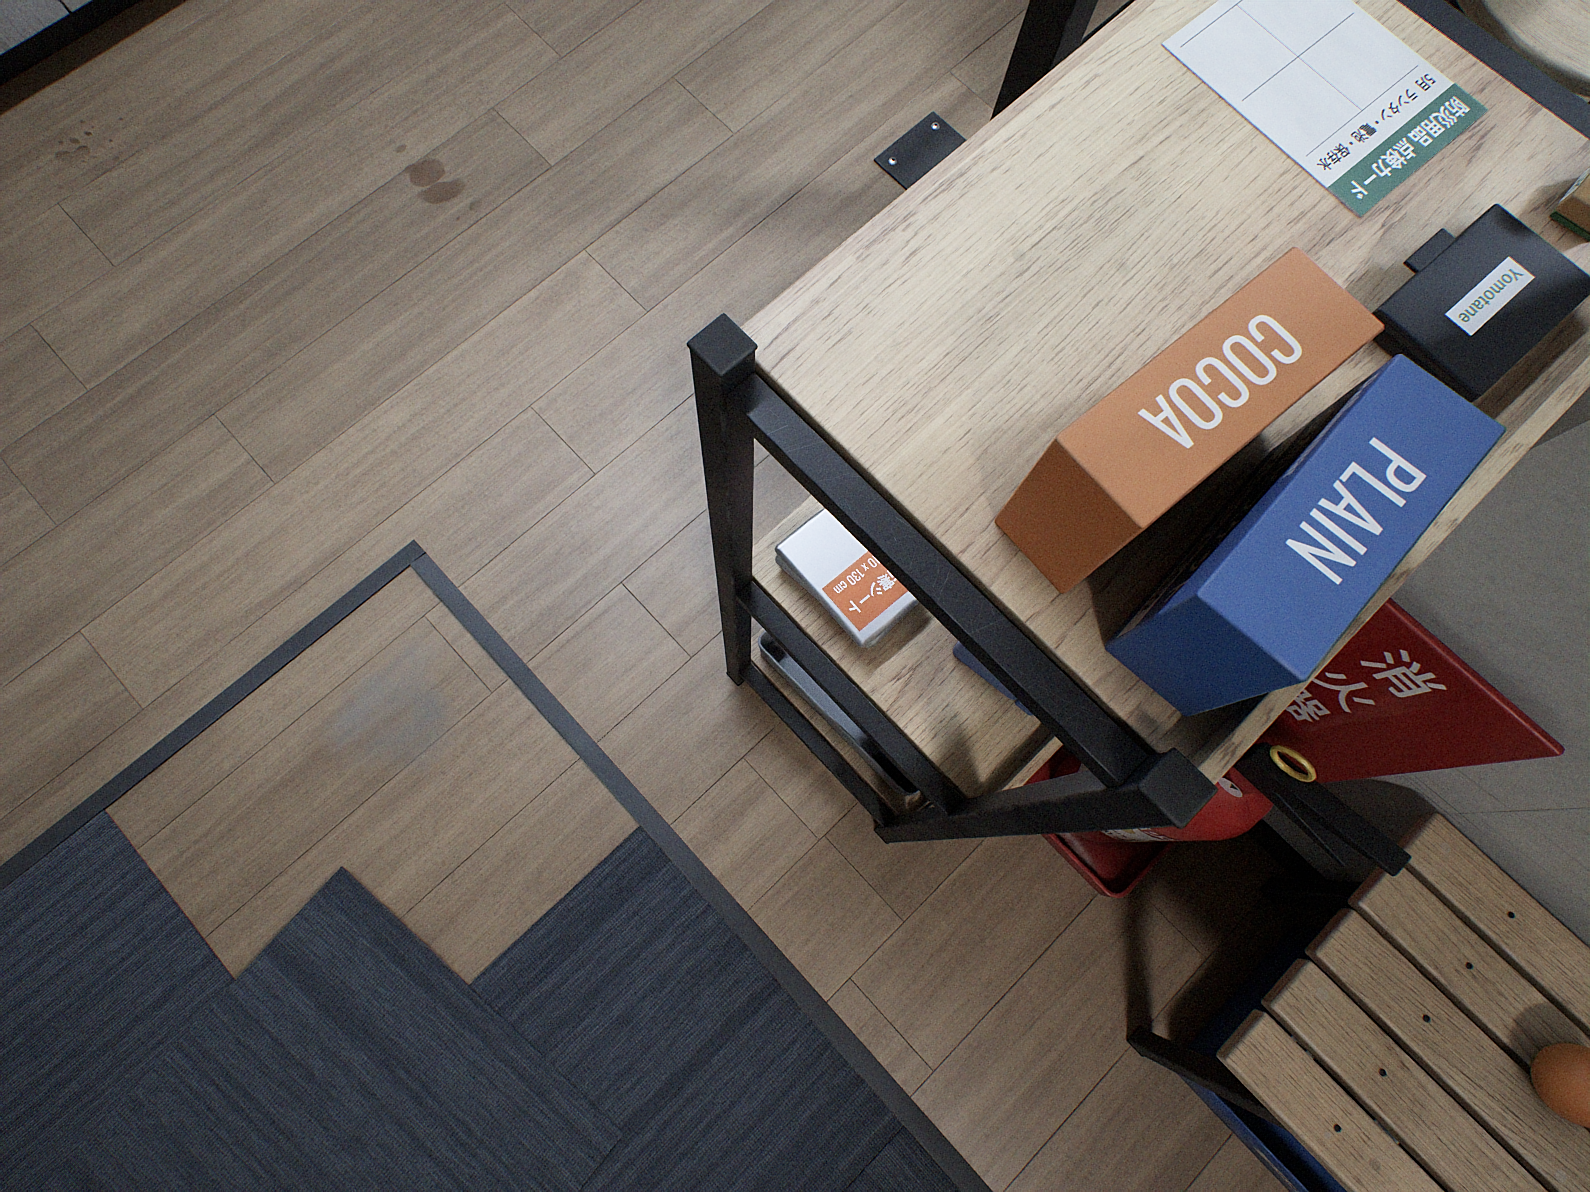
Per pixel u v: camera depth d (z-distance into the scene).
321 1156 1.188
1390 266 0.519
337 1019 1.228
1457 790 0.903
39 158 1.567
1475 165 0.537
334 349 1.488
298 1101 1.203
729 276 1.534
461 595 1.387
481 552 1.406
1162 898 1.294
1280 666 0.360
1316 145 0.538
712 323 0.480
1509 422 0.496
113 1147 1.188
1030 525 0.446
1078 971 1.268
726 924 1.271
